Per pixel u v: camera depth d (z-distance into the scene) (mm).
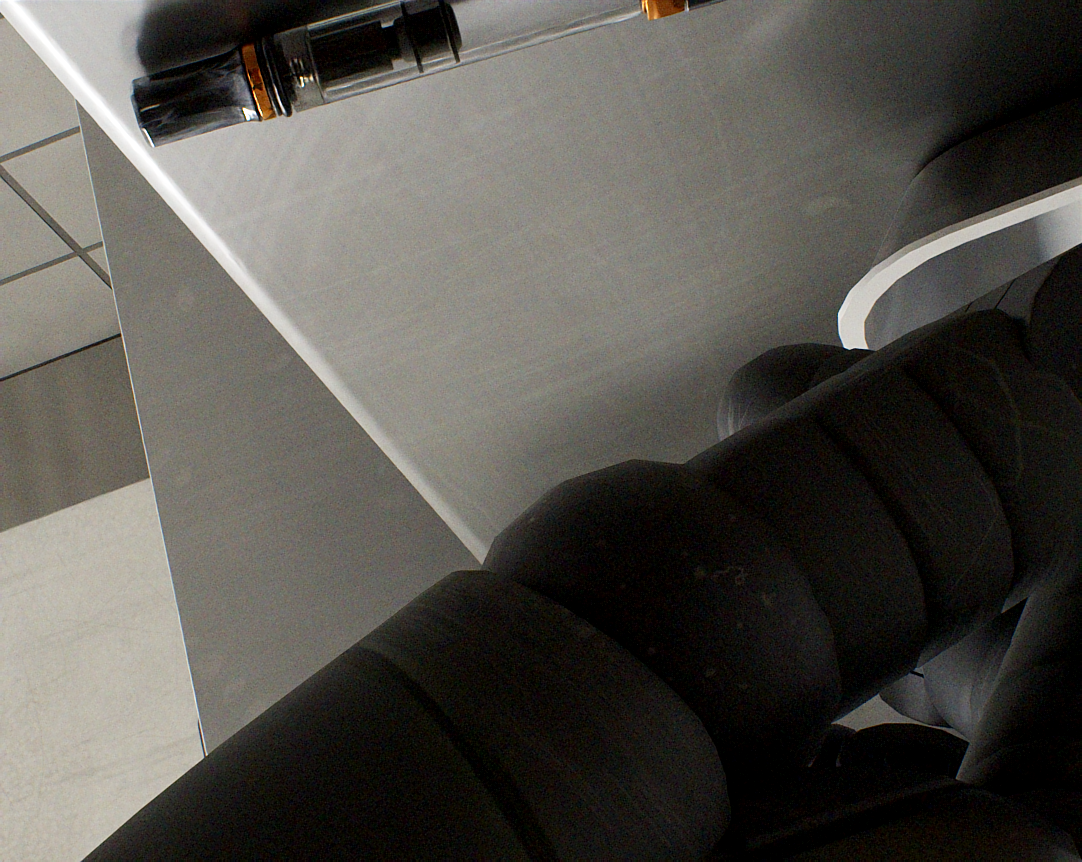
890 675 137
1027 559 140
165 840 119
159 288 1100
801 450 135
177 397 1074
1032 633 152
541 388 478
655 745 123
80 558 2005
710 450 140
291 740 122
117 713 1937
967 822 126
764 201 435
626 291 452
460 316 444
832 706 134
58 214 1901
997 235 461
